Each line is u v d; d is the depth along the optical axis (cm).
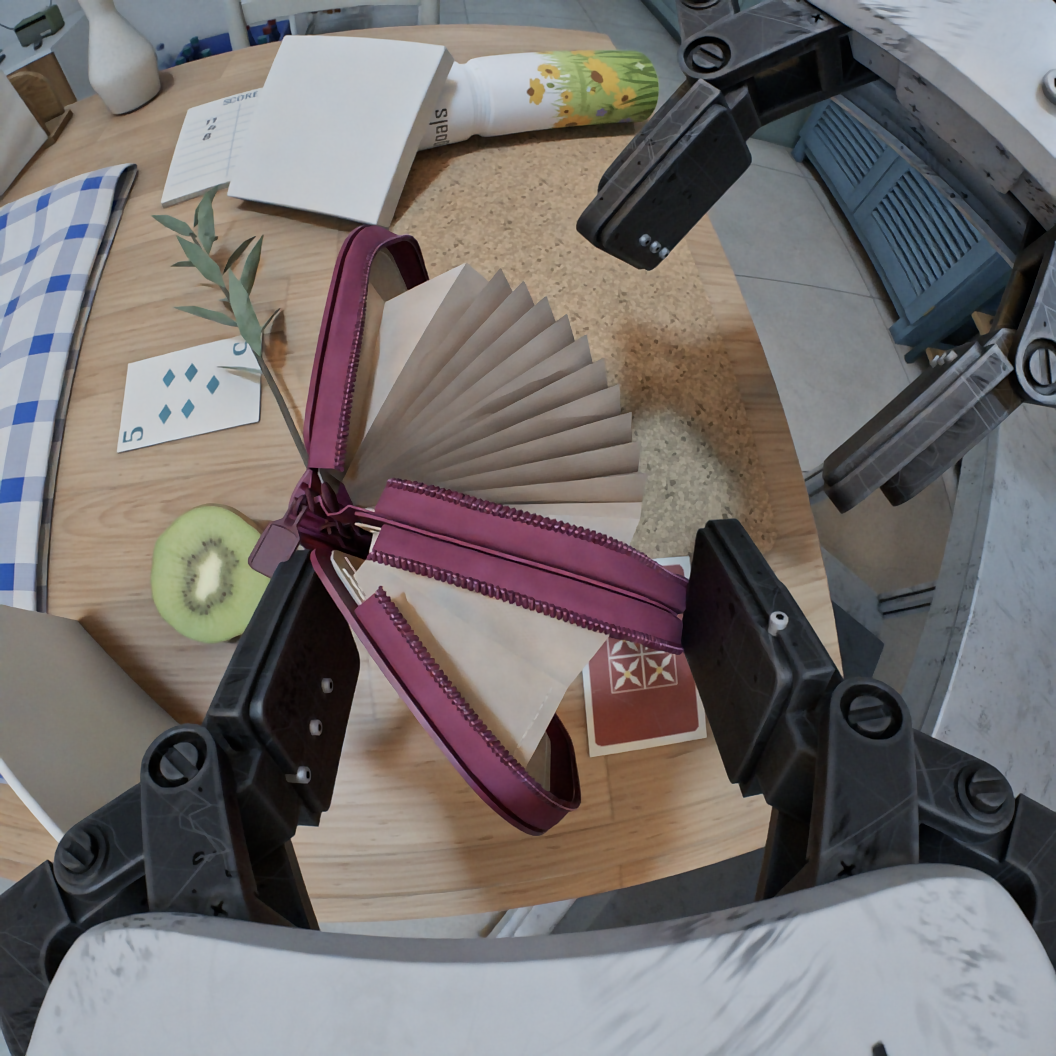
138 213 27.2
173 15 94.2
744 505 25.8
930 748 5.4
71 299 23.5
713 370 27.7
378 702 21.8
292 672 7.3
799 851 6.0
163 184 28.1
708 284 29.9
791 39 5.7
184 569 18.5
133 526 22.2
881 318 133.7
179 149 28.5
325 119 23.7
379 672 22.1
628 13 178.0
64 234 23.8
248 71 32.8
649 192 8.2
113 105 28.7
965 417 6.7
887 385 126.2
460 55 35.2
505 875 20.4
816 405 119.9
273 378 25.0
